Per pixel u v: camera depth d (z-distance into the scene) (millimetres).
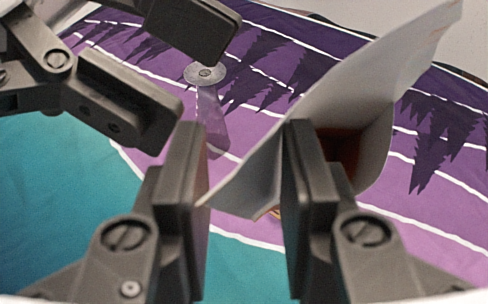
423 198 512
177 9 165
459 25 640
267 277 446
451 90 659
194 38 174
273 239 481
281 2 841
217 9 161
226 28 165
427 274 65
